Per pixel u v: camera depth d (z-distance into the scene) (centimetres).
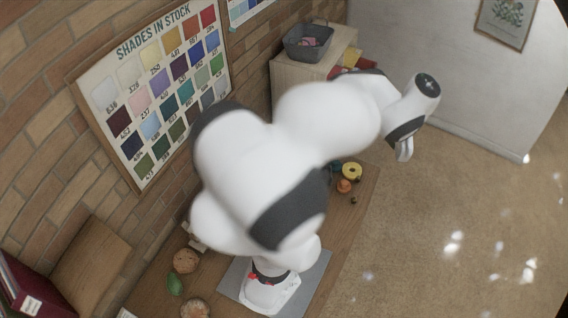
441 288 161.6
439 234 188.1
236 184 32.0
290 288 87.8
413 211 202.5
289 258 58.9
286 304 85.2
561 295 125.1
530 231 174.6
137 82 66.0
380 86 58.7
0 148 35.1
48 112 45.2
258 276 78.8
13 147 38.5
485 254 171.3
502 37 155.3
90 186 63.3
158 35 65.7
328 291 88.5
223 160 32.9
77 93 49.4
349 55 149.5
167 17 65.5
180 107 86.0
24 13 30.0
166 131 84.0
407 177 222.4
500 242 174.9
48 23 36.6
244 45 107.2
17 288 32.0
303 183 31.3
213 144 34.1
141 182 80.6
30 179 44.6
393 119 56.8
